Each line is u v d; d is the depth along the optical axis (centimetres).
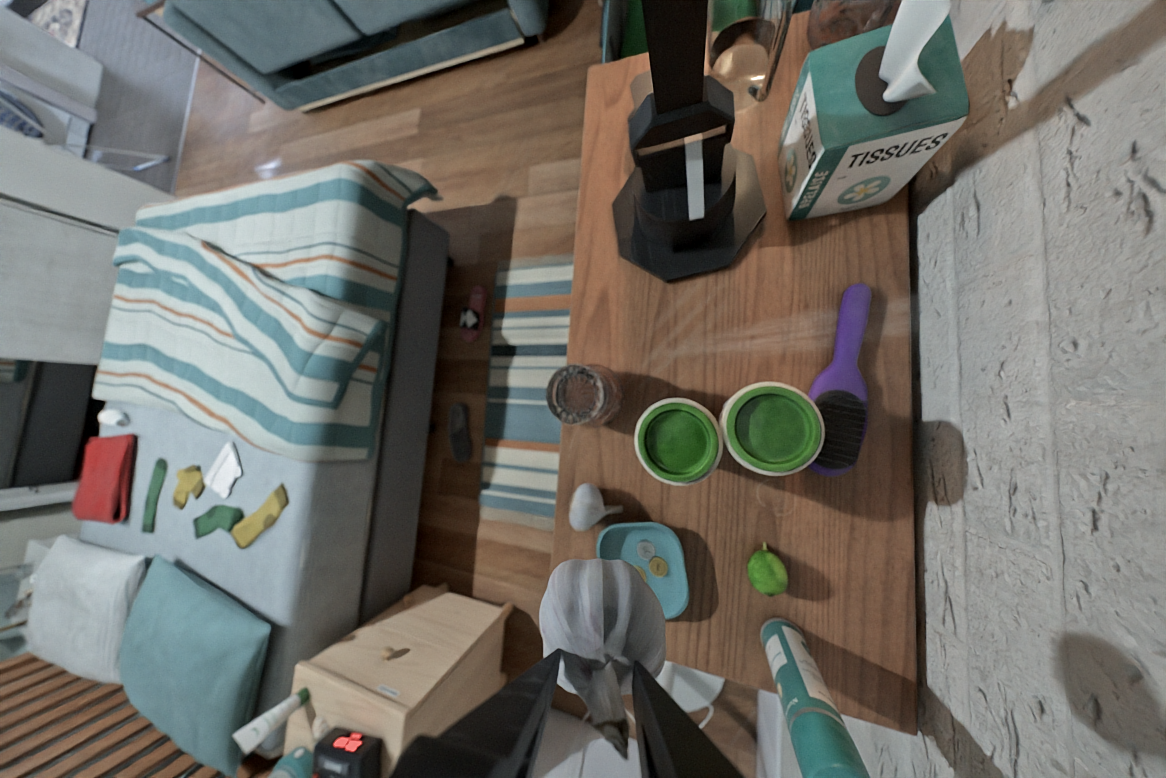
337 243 104.9
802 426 27.9
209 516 110.7
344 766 77.0
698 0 19.7
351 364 103.3
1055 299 23.6
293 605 97.2
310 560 100.4
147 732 103.0
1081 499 21.5
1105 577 20.2
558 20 158.9
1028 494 24.9
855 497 37.1
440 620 116.8
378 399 116.7
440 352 159.5
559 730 117.0
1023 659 24.8
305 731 89.9
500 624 122.6
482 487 144.0
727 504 41.0
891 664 34.7
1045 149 24.7
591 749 111.4
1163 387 18.1
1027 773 24.2
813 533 38.0
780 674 31.3
